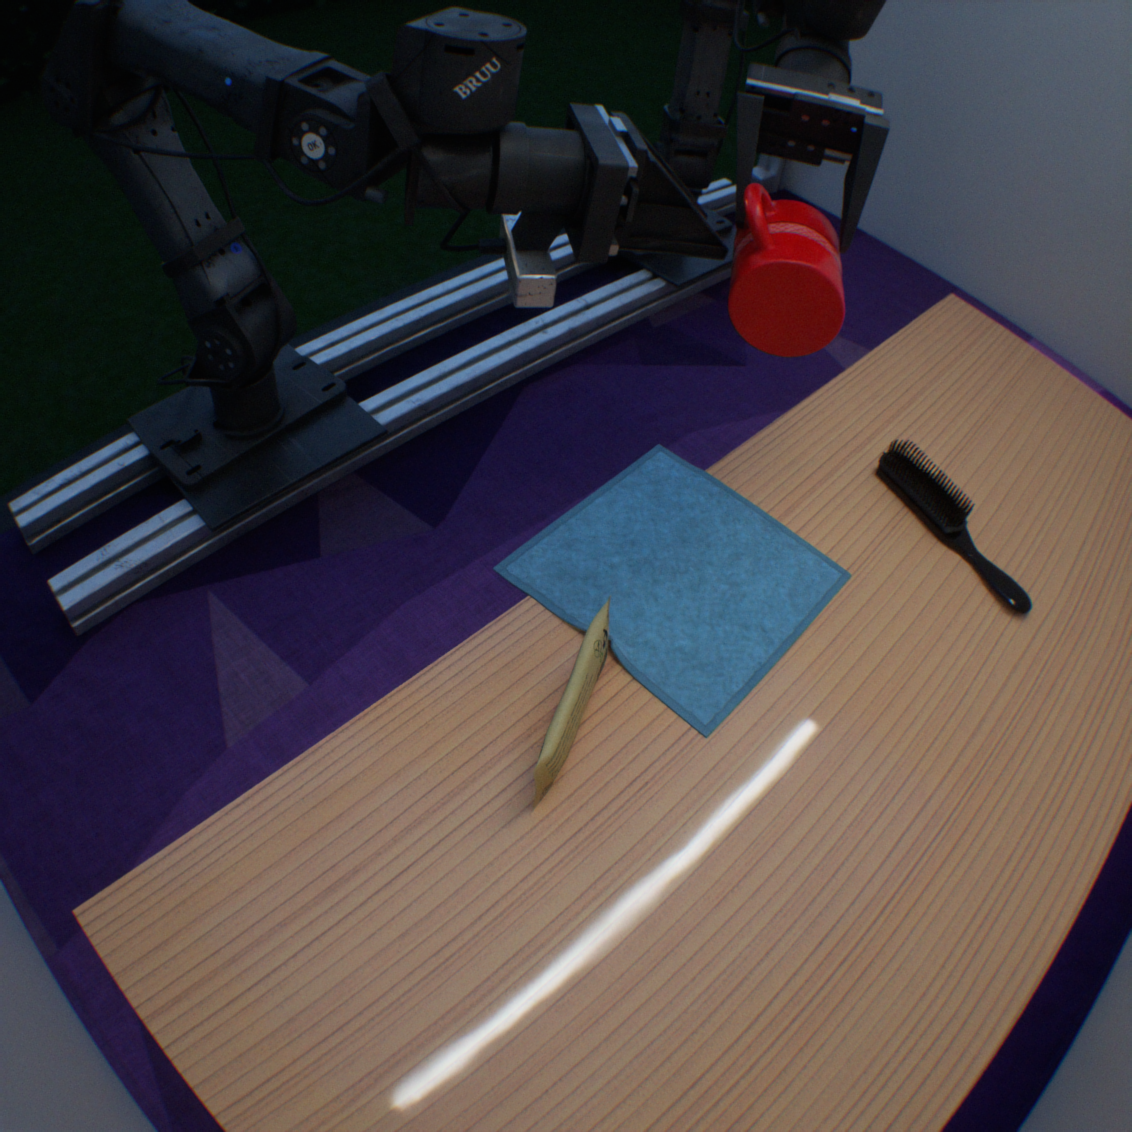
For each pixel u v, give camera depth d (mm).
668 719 653
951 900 560
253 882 541
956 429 922
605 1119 455
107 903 513
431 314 912
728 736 647
